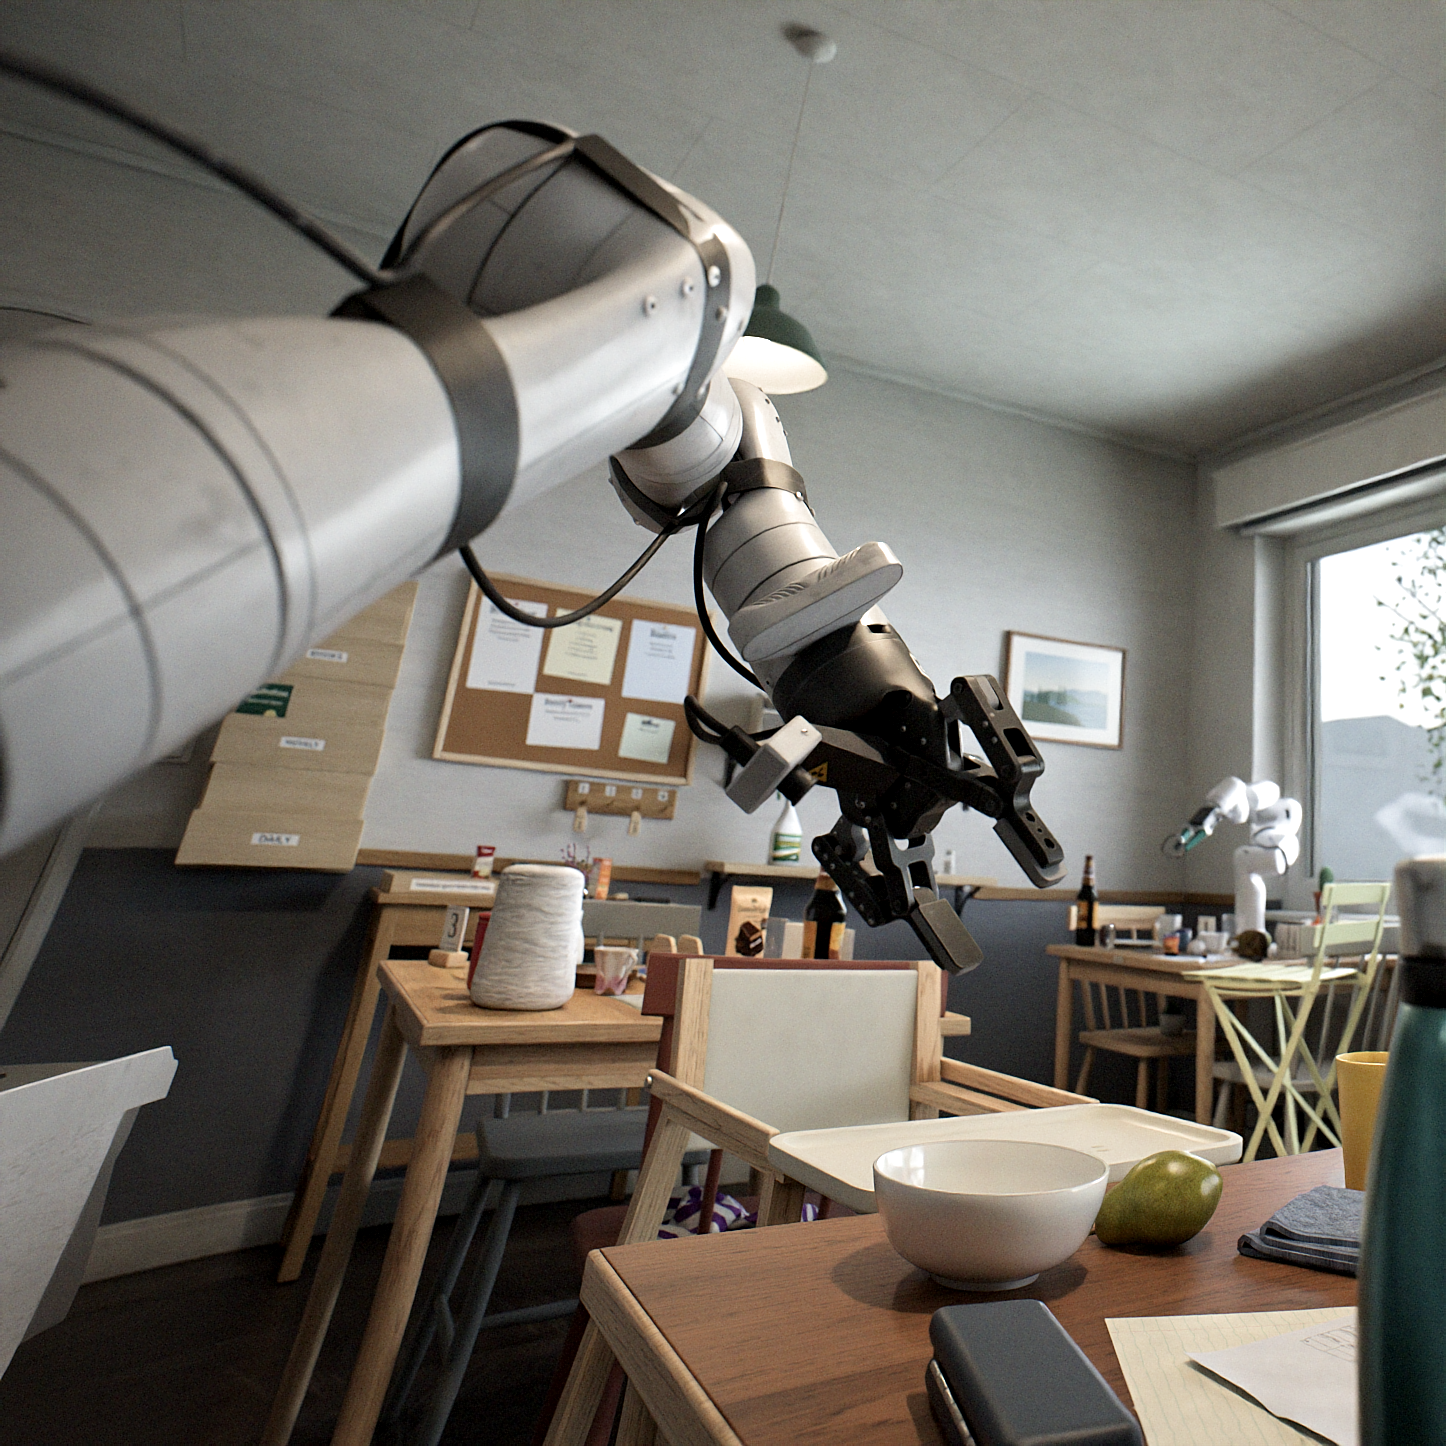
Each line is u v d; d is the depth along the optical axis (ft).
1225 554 16.477
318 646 10.219
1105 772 15.083
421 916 9.414
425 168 10.718
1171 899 15.026
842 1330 1.980
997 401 15.695
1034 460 15.899
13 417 0.681
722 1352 1.874
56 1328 7.835
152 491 0.712
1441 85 9.283
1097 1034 12.197
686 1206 5.130
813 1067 4.405
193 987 9.186
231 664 0.764
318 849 9.526
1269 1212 2.779
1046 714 14.806
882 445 14.633
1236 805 12.668
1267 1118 8.082
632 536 12.489
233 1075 9.172
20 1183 3.564
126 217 10.456
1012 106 9.719
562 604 11.808
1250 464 15.939
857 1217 2.608
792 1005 4.429
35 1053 8.619
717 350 1.404
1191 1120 12.261
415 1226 4.578
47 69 0.672
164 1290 8.258
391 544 0.907
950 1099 4.401
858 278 12.627
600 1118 7.151
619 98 9.673
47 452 0.677
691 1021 4.151
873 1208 2.795
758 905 6.802
